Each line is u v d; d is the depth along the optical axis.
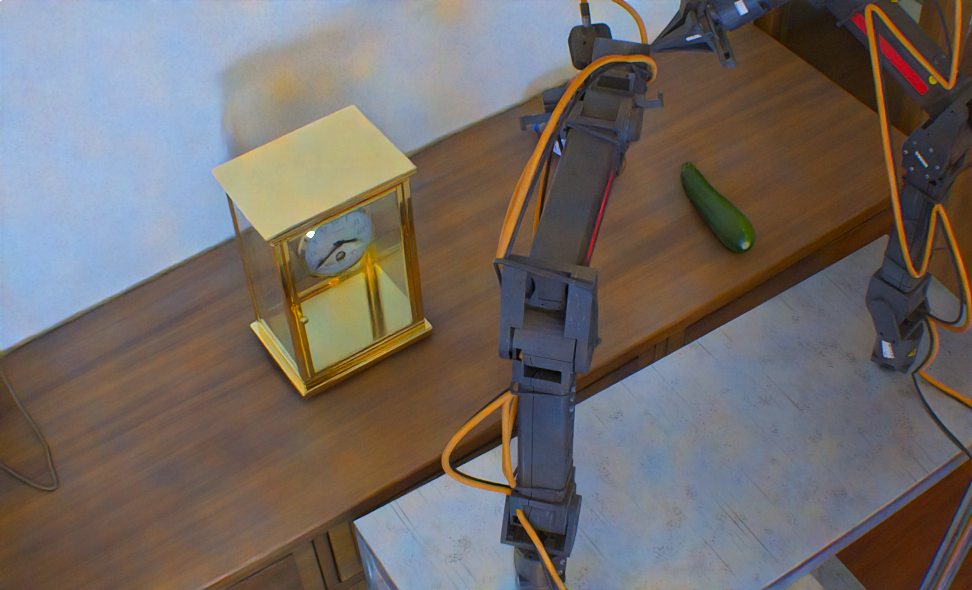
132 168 1.707
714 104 2.061
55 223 1.682
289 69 1.764
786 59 2.140
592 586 1.447
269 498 1.574
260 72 1.737
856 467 1.540
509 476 1.324
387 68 1.873
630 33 2.142
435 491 1.546
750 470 1.546
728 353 1.674
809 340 1.683
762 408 1.610
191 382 1.705
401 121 1.960
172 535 1.539
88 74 1.566
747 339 1.689
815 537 1.475
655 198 1.913
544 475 1.331
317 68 1.794
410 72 1.905
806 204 1.894
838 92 2.076
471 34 1.929
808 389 1.627
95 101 1.600
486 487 1.360
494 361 1.711
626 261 1.827
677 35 1.487
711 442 1.578
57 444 1.639
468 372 1.700
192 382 1.705
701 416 1.606
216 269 1.848
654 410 1.616
